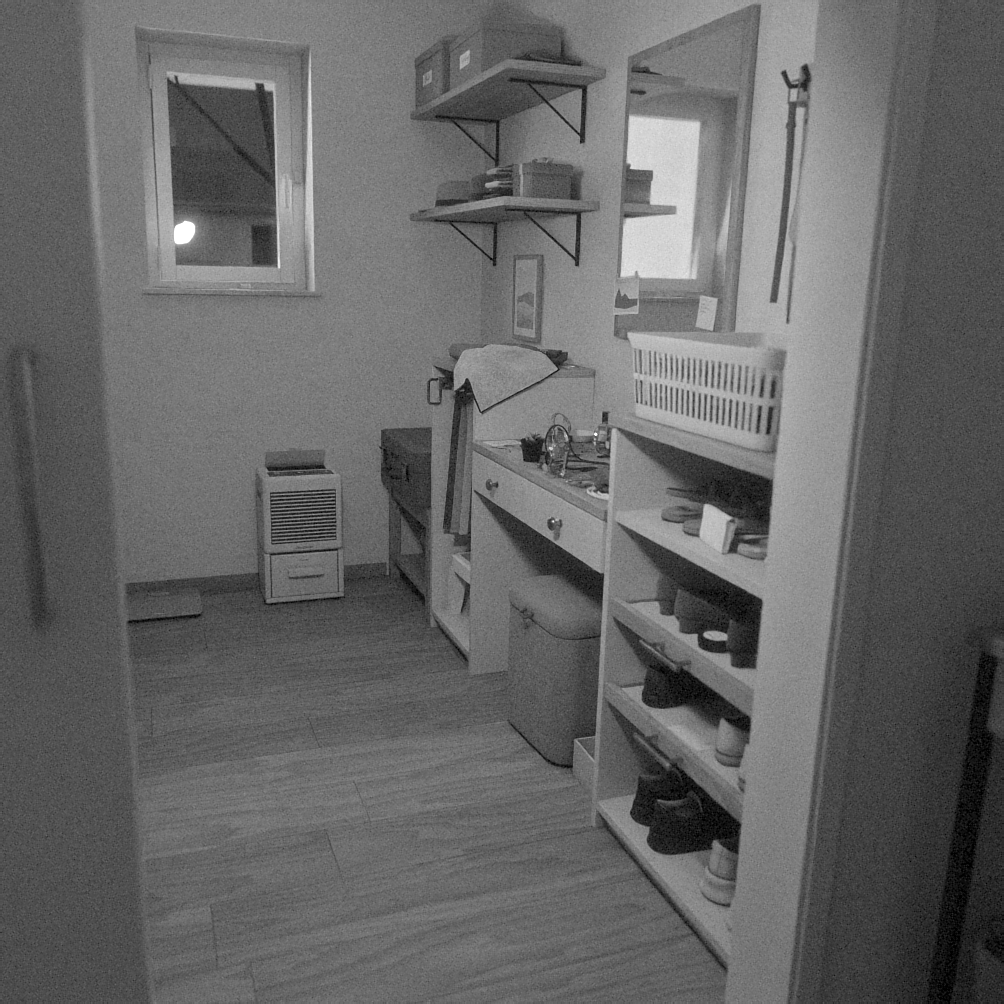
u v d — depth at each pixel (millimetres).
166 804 2253
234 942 1796
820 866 1385
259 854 2069
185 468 3623
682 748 1817
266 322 3606
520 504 2507
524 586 2583
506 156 3529
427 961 1760
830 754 1342
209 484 3668
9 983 956
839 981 1469
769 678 1436
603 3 2750
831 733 1333
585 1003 1667
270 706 2773
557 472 2405
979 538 1360
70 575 889
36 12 781
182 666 3035
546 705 2458
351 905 1910
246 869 2016
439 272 3794
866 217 1191
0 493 853
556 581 2605
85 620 903
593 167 2869
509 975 1730
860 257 1205
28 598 881
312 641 3267
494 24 2870
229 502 3710
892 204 1170
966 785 1308
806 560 1339
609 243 2800
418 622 3470
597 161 2843
